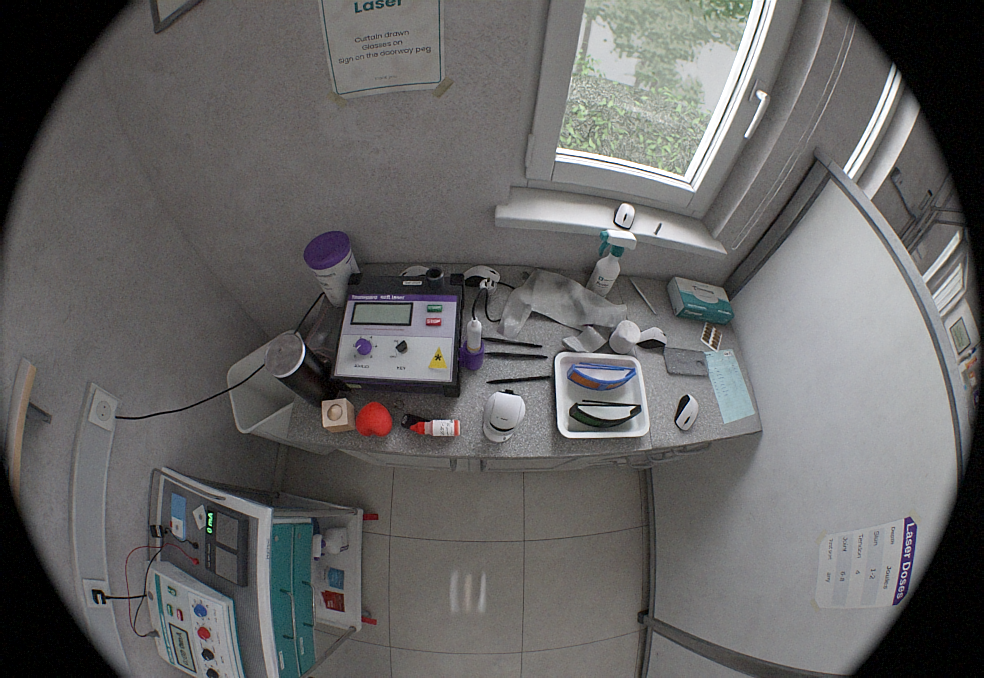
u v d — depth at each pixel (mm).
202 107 309
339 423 535
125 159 277
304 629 469
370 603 970
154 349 532
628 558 1114
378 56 335
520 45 331
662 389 652
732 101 379
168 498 433
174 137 335
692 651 521
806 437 443
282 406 1158
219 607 299
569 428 599
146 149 316
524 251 780
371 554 1095
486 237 740
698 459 889
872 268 250
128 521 309
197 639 213
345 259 606
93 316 294
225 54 231
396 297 614
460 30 307
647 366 680
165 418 561
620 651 849
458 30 307
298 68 320
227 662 218
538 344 695
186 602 257
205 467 713
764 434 599
